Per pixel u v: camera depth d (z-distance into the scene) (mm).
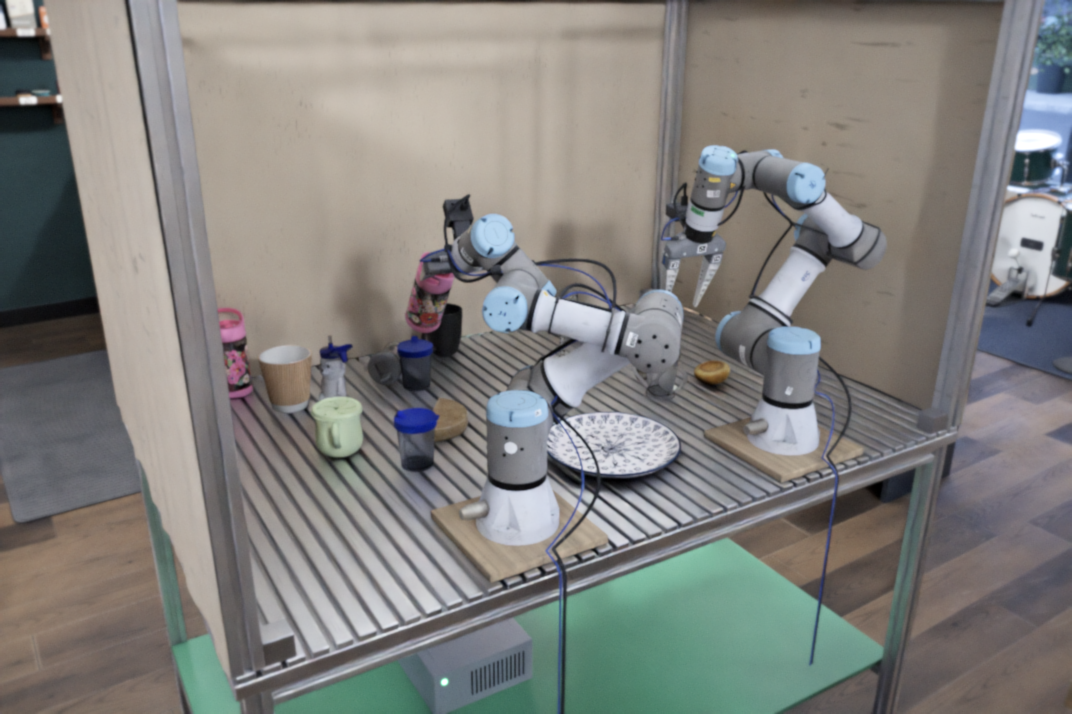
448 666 1815
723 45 2126
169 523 1370
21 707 2160
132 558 2733
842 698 2201
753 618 2121
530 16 2037
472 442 1693
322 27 1813
